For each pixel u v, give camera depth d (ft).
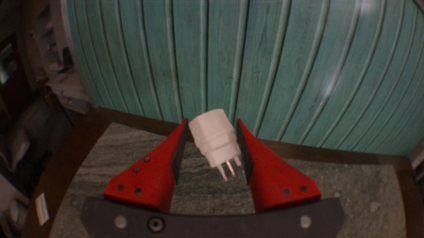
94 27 1.070
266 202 0.224
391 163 1.277
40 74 3.920
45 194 0.728
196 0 0.876
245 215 0.177
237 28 0.976
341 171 1.324
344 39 0.800
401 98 0.844
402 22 0.409
